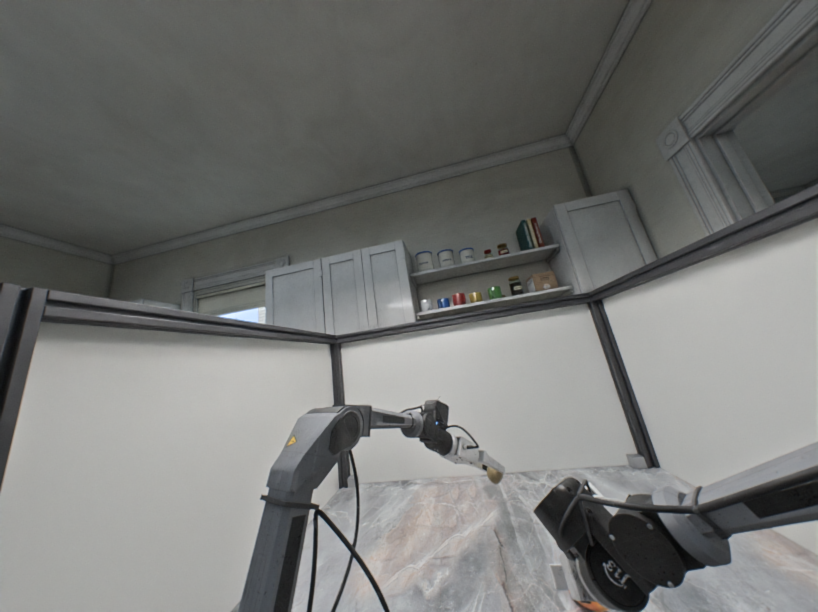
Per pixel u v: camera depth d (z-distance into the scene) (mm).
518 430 1050
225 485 618
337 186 2178
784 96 1930
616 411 999
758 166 2809
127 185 1867
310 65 1305
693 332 686
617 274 1449
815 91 1928
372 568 640
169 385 540
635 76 1347
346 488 1093
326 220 2322
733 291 573
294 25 1149
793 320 482
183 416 555
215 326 624
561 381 1059
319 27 1168
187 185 1943
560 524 310
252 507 678
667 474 859
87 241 2429
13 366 334
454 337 1184
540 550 620
